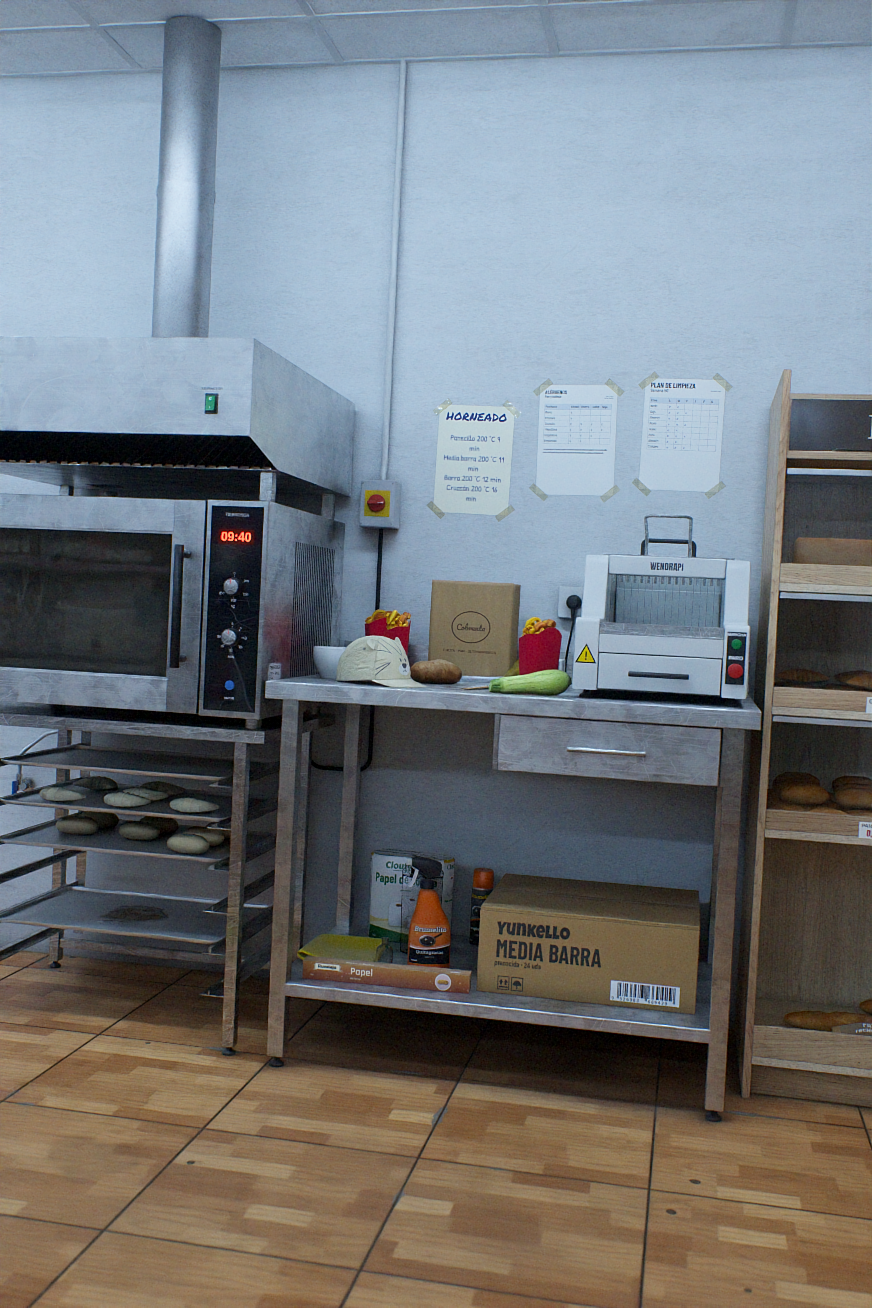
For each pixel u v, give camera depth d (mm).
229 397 2773
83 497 3008
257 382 2796
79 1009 3332
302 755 3525
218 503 2941
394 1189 2387
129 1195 2311
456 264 3538
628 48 3411
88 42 3534
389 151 3569
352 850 3515
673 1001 2894
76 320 3768
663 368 3432
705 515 3419
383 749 3610
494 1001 2912
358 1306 1981
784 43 3324
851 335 3335
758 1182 2495
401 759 3600
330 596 3445
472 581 3347
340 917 3526
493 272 3518
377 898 3392
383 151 3572
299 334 3633
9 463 3119
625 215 3444
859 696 2868
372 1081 2927
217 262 3677
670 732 2765
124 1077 2877
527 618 3520
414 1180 2429
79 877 3696
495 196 3513
